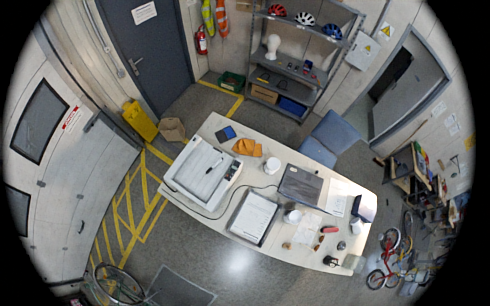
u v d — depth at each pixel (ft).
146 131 5.652
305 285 3.727
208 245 4.588
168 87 6.420
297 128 6.875
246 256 4.447
